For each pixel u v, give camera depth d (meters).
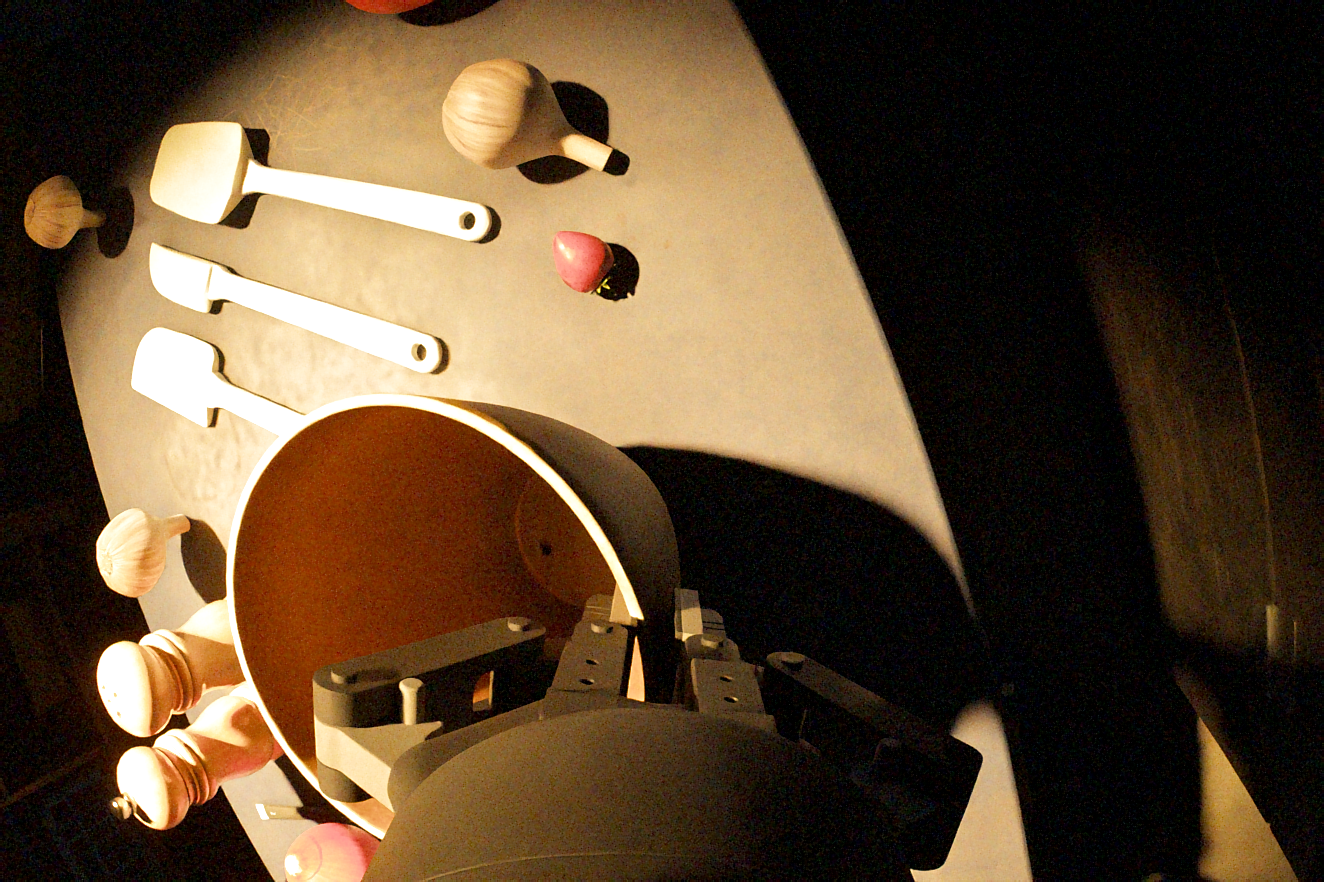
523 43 0.336
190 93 0.404
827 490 0.331
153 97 0.415
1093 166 0.514
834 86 0.860
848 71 0.851
